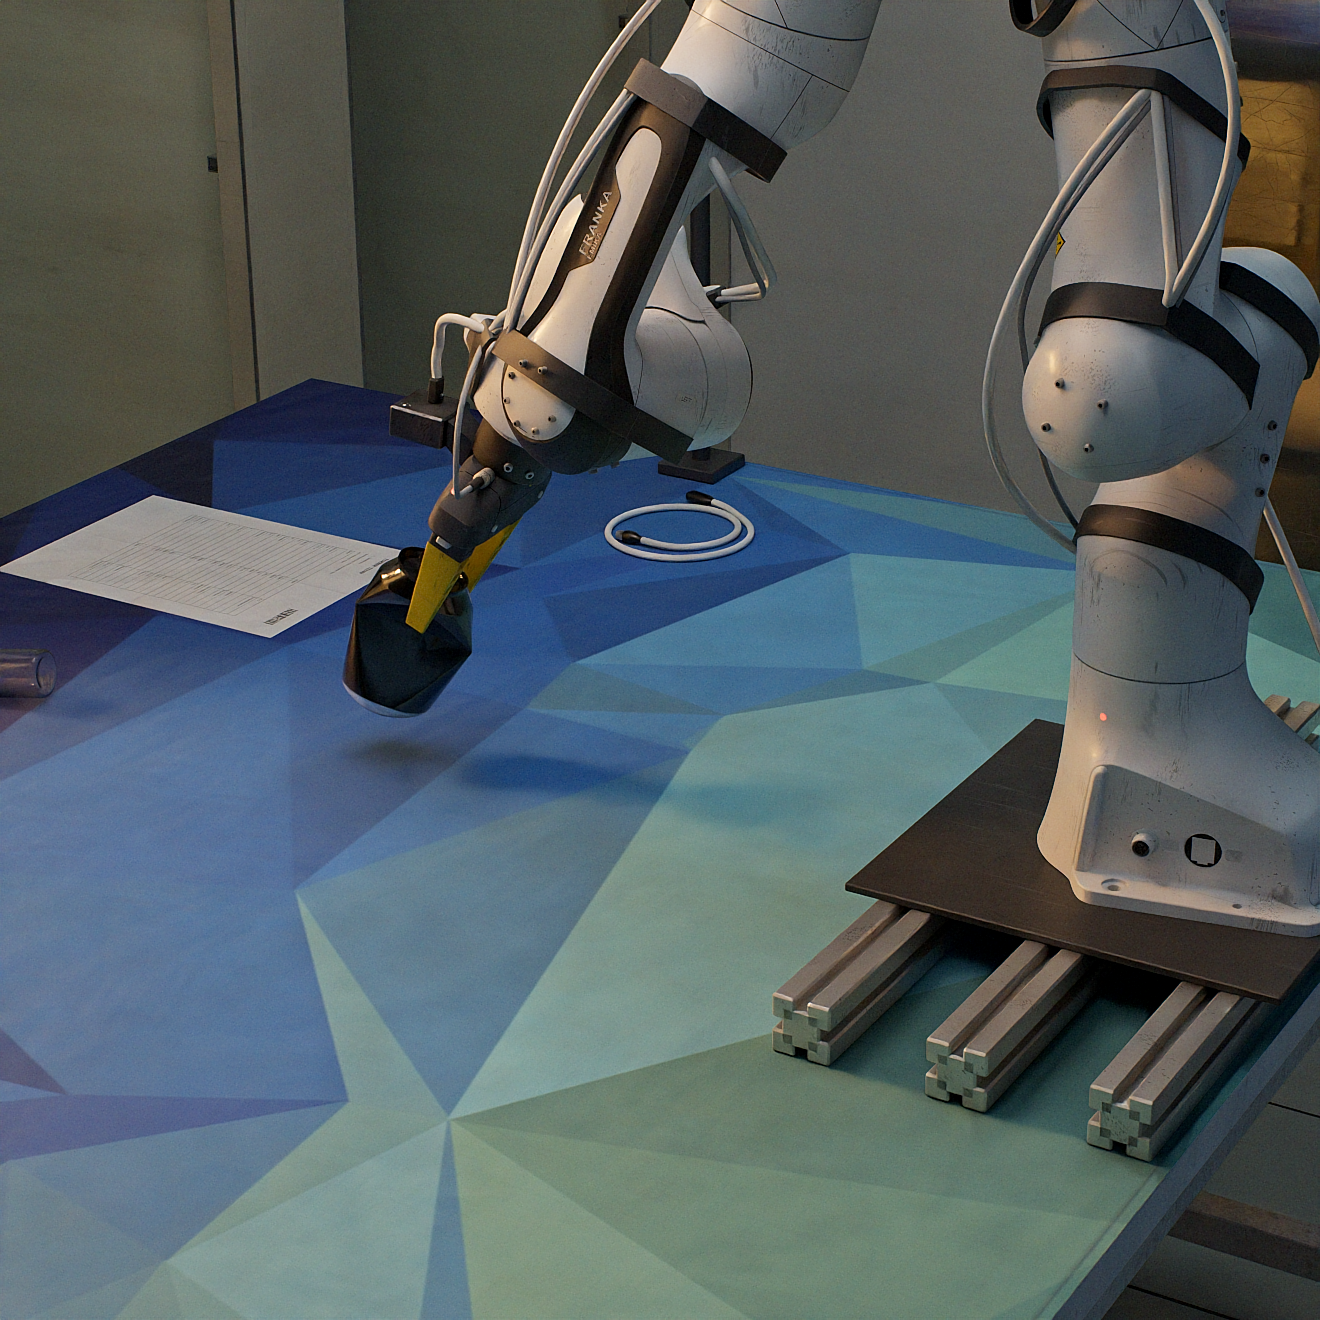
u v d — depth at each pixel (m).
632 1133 1.745
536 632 2.429
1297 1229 2.745
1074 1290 1.602
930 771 2.185
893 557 2.573
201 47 3.086
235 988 1.904
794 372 3.927
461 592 2.141
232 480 2.764
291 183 3.080
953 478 3.858
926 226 3.750
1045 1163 1.712
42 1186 1.700
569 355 1.864
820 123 1.862
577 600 2.491
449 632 2.148
